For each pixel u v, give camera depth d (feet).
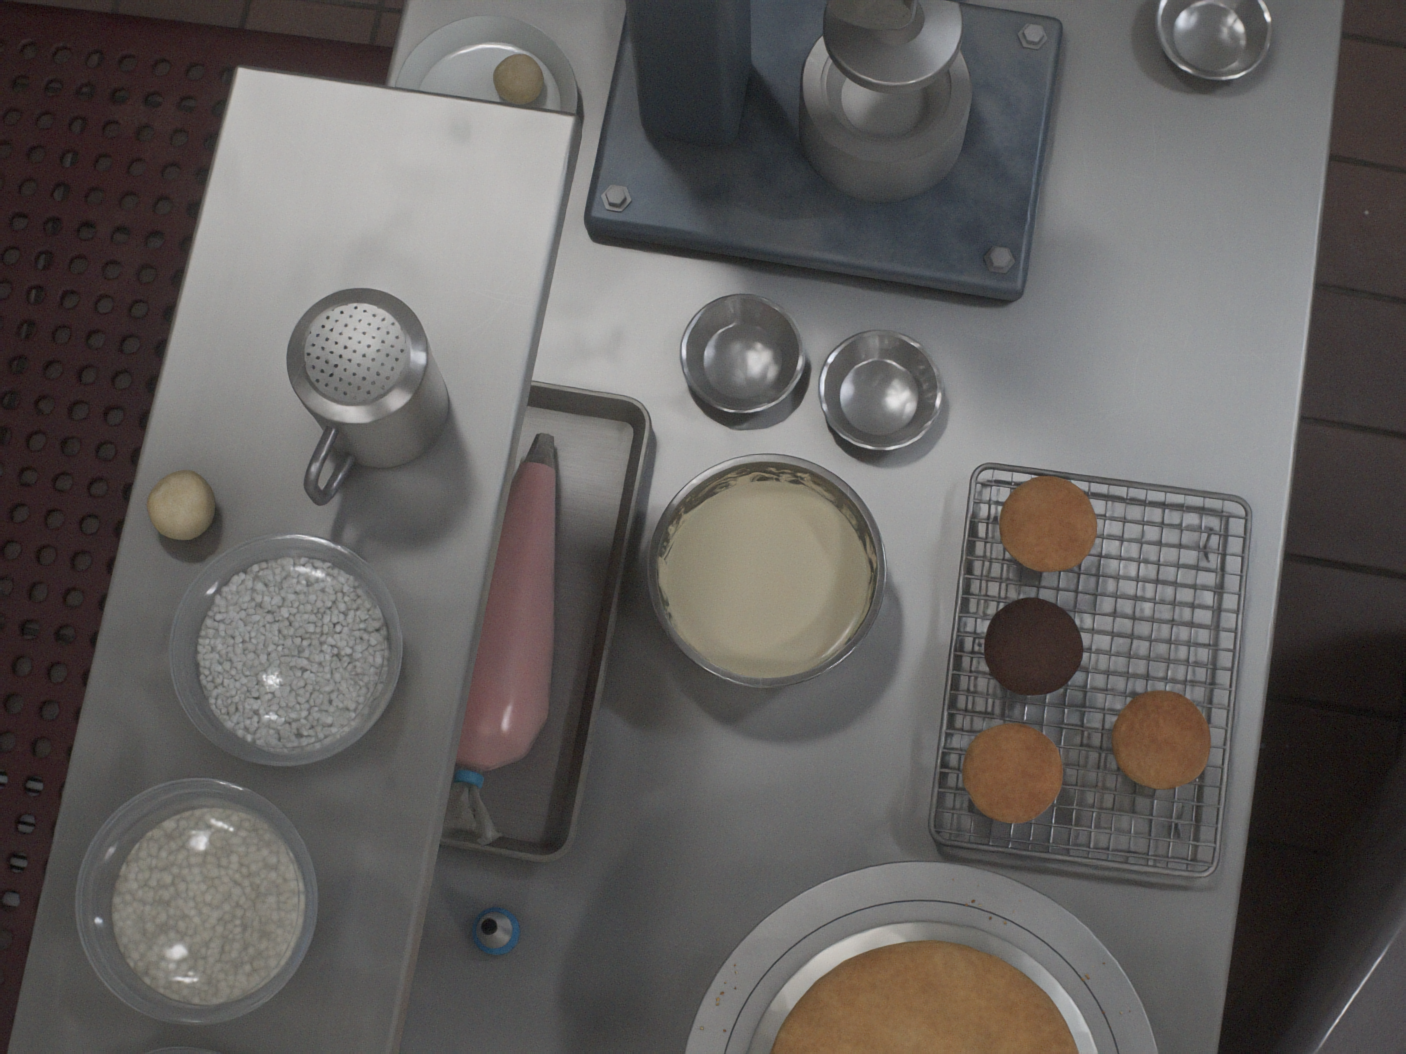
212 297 4.263
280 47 9.010
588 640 5.430
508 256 4.267
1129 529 5.473
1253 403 5.535
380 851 4.029
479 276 4.260
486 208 4.289
